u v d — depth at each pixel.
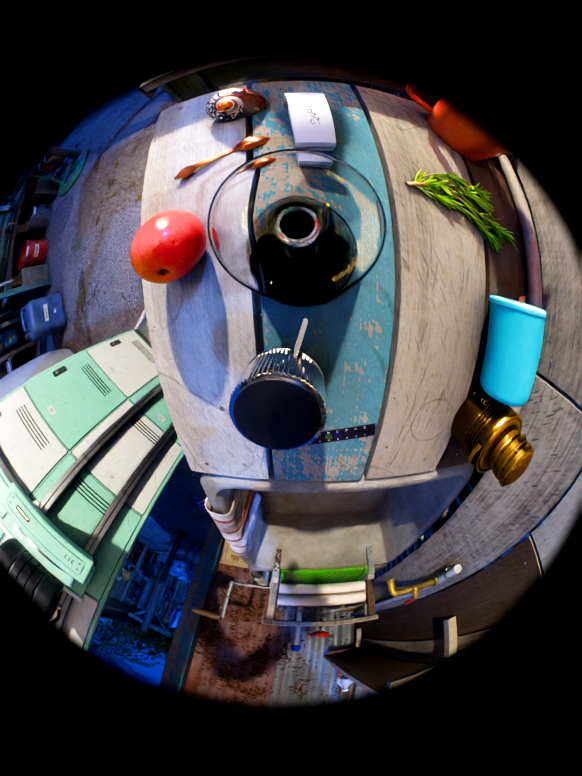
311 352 0.222
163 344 0.237
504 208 0.079
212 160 0.130
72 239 0.757
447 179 0.098
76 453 0.360
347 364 0.223
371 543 0.615
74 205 0.613
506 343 0.125
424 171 0.104
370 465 0.285
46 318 0.837
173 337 0.232
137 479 0.445
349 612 0.671
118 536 0.312
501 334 0.130
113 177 0.565
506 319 0.118
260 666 0.314
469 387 0.221
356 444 0.269
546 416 0.119
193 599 0.733
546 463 0.098
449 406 0.228
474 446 0.180
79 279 0.901
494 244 0.115
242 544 0.462
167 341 0.235
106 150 0.395
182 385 0.259
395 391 0.230
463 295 0.166
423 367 0.212
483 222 0.104
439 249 0.150
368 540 0.632
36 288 0.768
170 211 0.124
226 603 0.436
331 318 0.204
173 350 0.239
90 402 0.482
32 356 1.293
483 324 0.179
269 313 0.210
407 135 0.076
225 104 0.062
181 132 0.101
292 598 0.455
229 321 0.218
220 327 0.221
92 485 0.348
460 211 0.117
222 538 1.226
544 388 0.128
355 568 0.500
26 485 0.180
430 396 0.226
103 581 0.188
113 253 0.833
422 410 0.236
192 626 0.532
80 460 0.341
